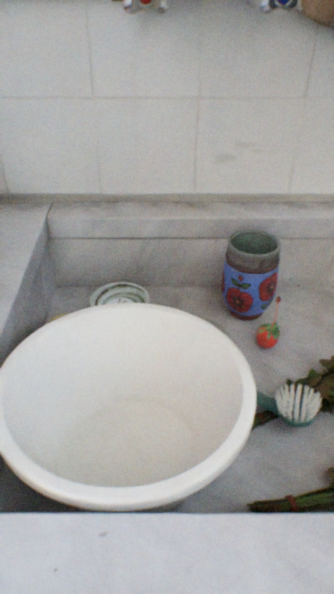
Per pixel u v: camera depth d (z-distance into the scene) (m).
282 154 0.773
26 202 0.830
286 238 0.798
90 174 0.793
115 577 0.355
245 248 0.770
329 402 0.614
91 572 0.358
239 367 0.521
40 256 0.742
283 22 0.662
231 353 0.538
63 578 0.354
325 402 0.615
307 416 0.573
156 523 0.387
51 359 0.577
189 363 0.597
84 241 0.799
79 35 0.672
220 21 0.661
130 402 0.645
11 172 0.791
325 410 0.610
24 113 0.735
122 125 0.745
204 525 0.385
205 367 0.578
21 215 0.784
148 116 0.737
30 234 0.737
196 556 0.367
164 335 0.605
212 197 0.824
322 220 0.775
